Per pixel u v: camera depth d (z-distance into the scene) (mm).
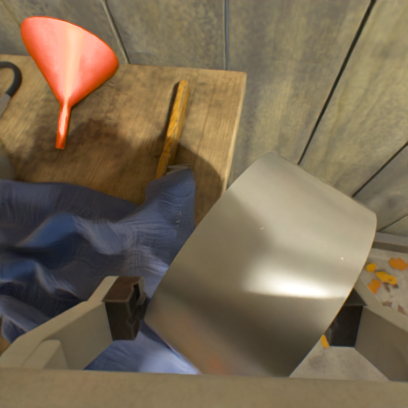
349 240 80
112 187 319
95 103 384
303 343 71
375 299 81
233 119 350
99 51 326
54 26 295
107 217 298
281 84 462
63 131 344
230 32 397
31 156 351
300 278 74
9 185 318
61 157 346
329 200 91
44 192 322
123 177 324
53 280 244
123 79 402
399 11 329
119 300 86
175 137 317
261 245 78
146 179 320
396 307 1025
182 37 420
